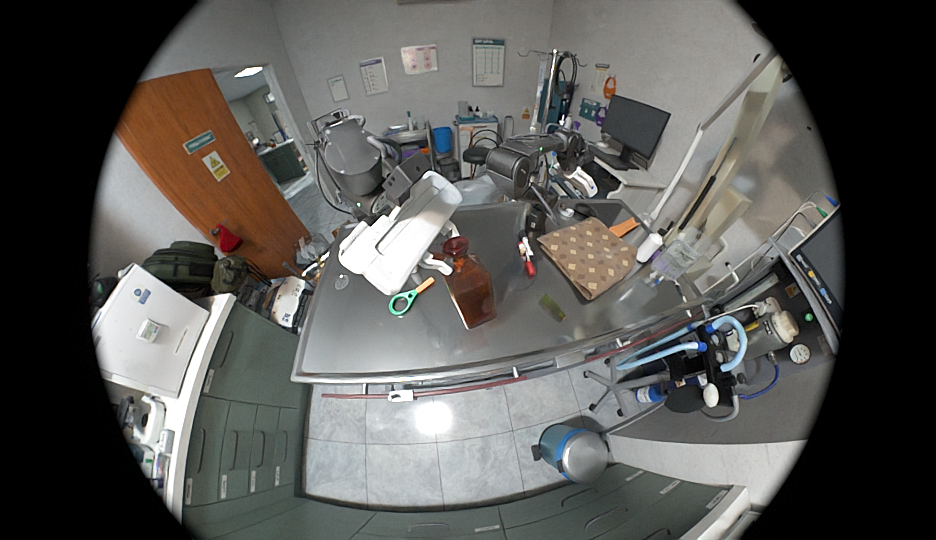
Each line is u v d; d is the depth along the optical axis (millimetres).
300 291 1183
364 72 1671
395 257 215
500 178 377
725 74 333
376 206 234
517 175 348
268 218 1314
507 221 711
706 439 331
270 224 1338
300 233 1774
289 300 1086
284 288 1089
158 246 441
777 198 314
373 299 522
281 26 914
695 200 502
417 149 2406
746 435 206
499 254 610
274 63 1068
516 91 2129
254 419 597
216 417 409
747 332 296
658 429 616
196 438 284
